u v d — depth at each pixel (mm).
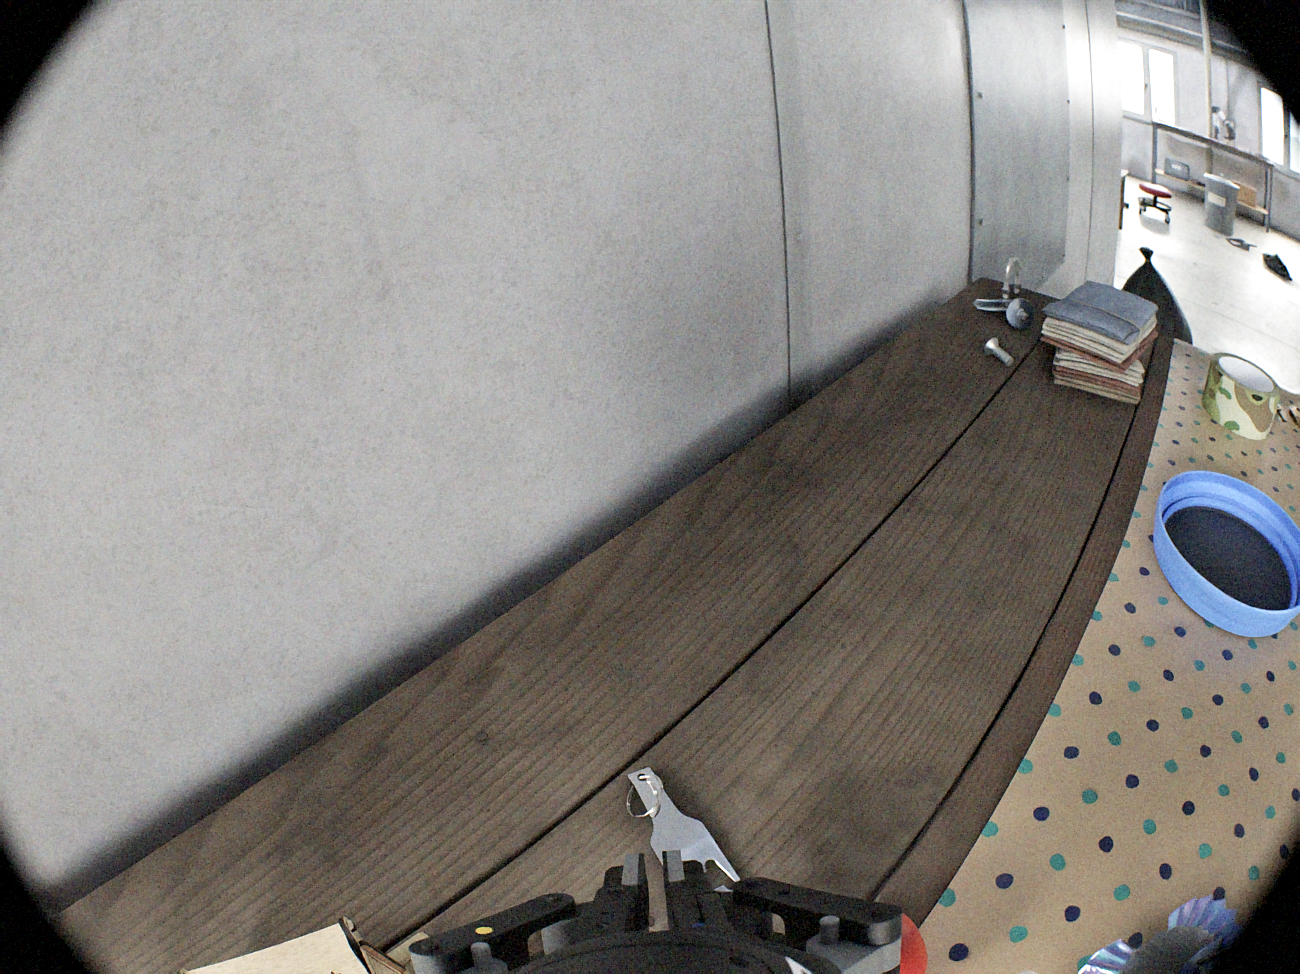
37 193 200
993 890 260
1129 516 468
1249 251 3608
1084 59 1472
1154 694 328
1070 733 325
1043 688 357
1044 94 1167
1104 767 299
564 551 588
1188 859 229
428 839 327
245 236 310
